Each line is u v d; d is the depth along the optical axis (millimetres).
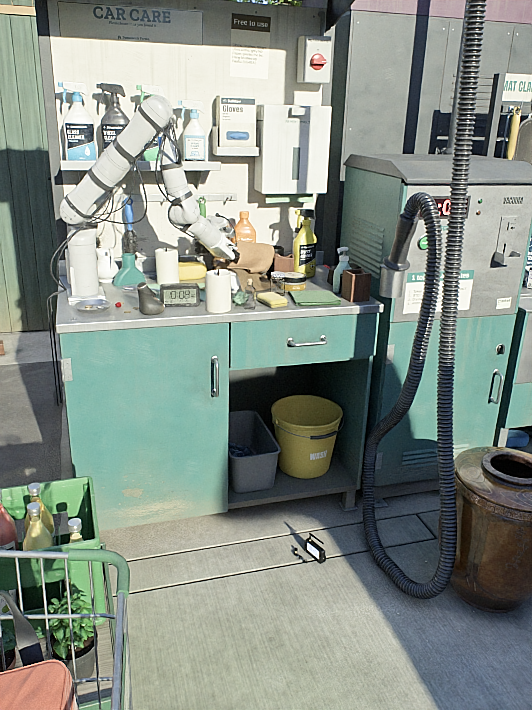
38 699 746
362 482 2620
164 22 2193
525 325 2408
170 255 2259
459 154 1633
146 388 2033
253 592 2066
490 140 2526
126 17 2154
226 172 2441
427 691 1731
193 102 2231
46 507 1748
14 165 3935
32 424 3098
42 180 4012
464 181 1652
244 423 2667
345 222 2535
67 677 779
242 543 2297
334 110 2777
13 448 2879
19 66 3751
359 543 2317
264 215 2546
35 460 2788
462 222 1689
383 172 2170
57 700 747
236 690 1716
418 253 2162
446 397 1818
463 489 1901
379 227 2244
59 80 2166
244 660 1810
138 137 1857
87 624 1401
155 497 2191
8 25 3662
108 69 2196
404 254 2024
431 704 1693
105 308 1979
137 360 1990
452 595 2079
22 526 2352
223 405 2136
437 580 1923
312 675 1769
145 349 1984
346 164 2463
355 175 2409
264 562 2205
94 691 1423
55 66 2147
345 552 2268
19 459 2792
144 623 1929
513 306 2359
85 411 2002
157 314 1980
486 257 2246
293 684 1740
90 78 2191
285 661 1811
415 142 2816
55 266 4226
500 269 2282
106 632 1583
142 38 2191
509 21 2740
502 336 2395
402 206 2081
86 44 2150
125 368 1988
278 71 2360
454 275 1722
